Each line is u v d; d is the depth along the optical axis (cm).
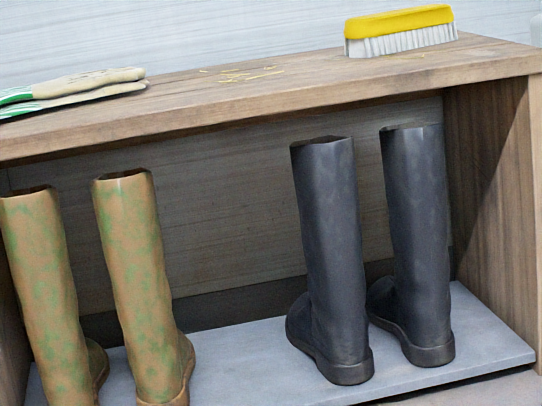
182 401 127.4
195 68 144.9
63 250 119.8
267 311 160.6
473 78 116.7
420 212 124.8
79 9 141.0
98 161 148.2
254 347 147.8
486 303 150.6
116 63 144.5
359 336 128.5
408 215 125.5
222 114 112.0
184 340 142.3
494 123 133.9
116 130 110.1
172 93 122.5
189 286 157.0
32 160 143.3
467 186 150.4
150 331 122.2
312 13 148.1
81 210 149.9
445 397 131.1
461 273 161.0
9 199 113.6
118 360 149.4
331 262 124.7
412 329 132.5
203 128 147.1
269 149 153.0
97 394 133.8
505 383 132.3
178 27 144.7
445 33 137.0
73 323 122.0
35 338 121.1
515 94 124.4
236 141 151.6
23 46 140.9
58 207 119.6
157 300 122.1
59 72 143.1
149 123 110.6
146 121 110.5
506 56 117.0
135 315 121.7
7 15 139.1
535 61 117.7
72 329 121.7
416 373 131.5
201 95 116.8
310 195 122.8
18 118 120.6
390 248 162.0
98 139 110.0
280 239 157.7
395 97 151.7
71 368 122.3
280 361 141.5
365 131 155.3
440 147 123.0
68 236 150.6
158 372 124.3
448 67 115.7
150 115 110.4
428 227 125.5
